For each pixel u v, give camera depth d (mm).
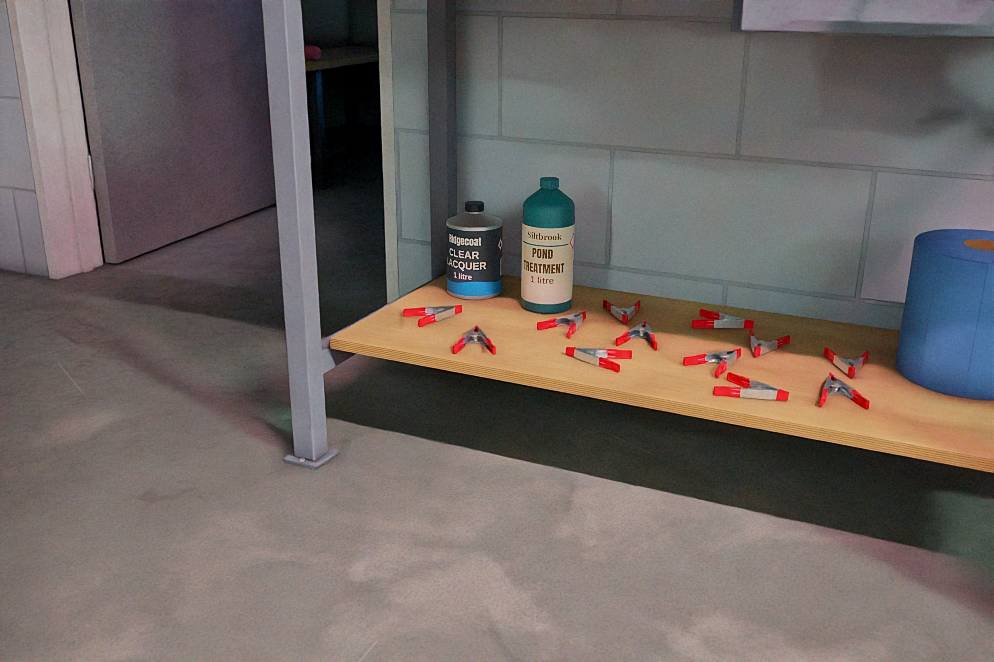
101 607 1225
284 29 1352
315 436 1571
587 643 1167
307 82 3931
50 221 2460
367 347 1538
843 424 1278
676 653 1151
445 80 1791
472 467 1578
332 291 2436
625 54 1718
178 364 1979
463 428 1712
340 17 4068
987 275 1300
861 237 1646
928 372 1383
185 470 1561
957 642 1173
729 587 1275
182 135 2812
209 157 2942
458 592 1260
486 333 1590
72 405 1790
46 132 2410
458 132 1901
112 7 2491
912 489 1521
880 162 1598
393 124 1957
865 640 1176
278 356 2024
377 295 2409
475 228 1707
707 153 1711
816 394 1369
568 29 1747
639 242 1815
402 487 1515
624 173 1786
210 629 1186
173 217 2819
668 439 1678
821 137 1624
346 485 1520
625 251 1832
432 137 1838
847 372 1433
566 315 1676
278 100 1393
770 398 1347
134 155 2634
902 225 1613
